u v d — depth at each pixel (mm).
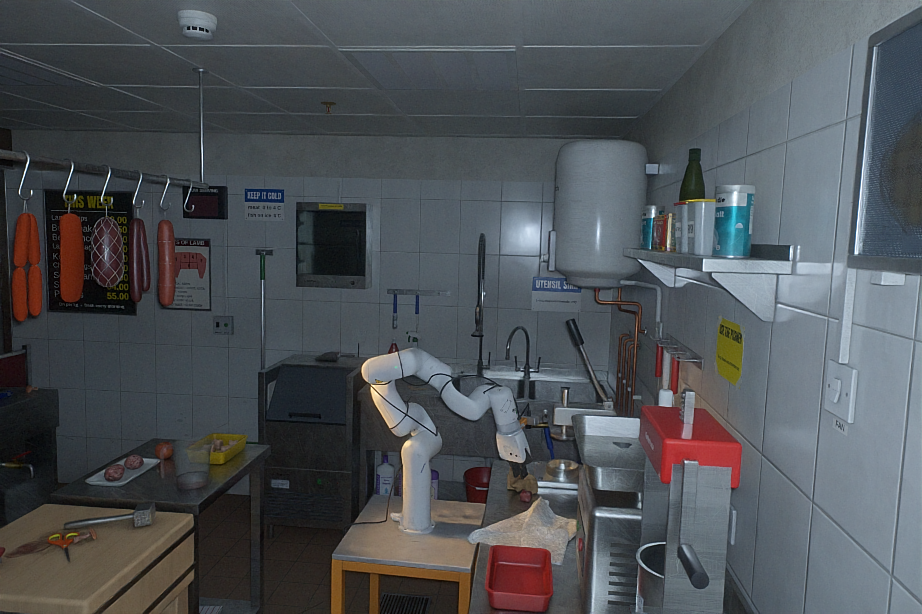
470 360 4086
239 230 4155
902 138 807
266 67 2395
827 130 1149
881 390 944
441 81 2499
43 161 1676
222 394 4278
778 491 1302
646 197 2745
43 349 4376
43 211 4266
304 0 1685
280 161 4089
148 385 4325
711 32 1849
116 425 4377
